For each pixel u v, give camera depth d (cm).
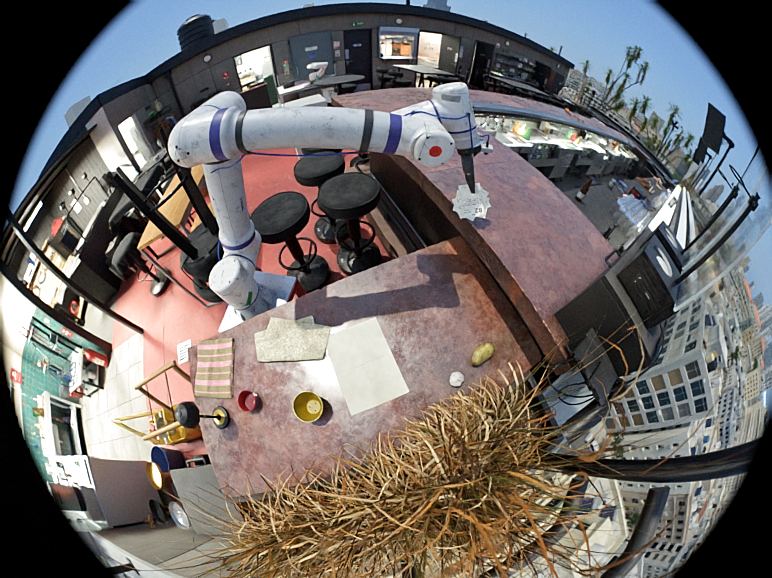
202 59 192.3
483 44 386.5
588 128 217.6
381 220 203.2
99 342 119.6
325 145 40.7
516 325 84.9
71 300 124.5
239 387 70.4
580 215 88.9
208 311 176.3
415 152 44.1
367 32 325.6
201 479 63.5
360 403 71.1
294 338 79.8
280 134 35.1
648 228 55.4
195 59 179.6
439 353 79.7
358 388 73.4
